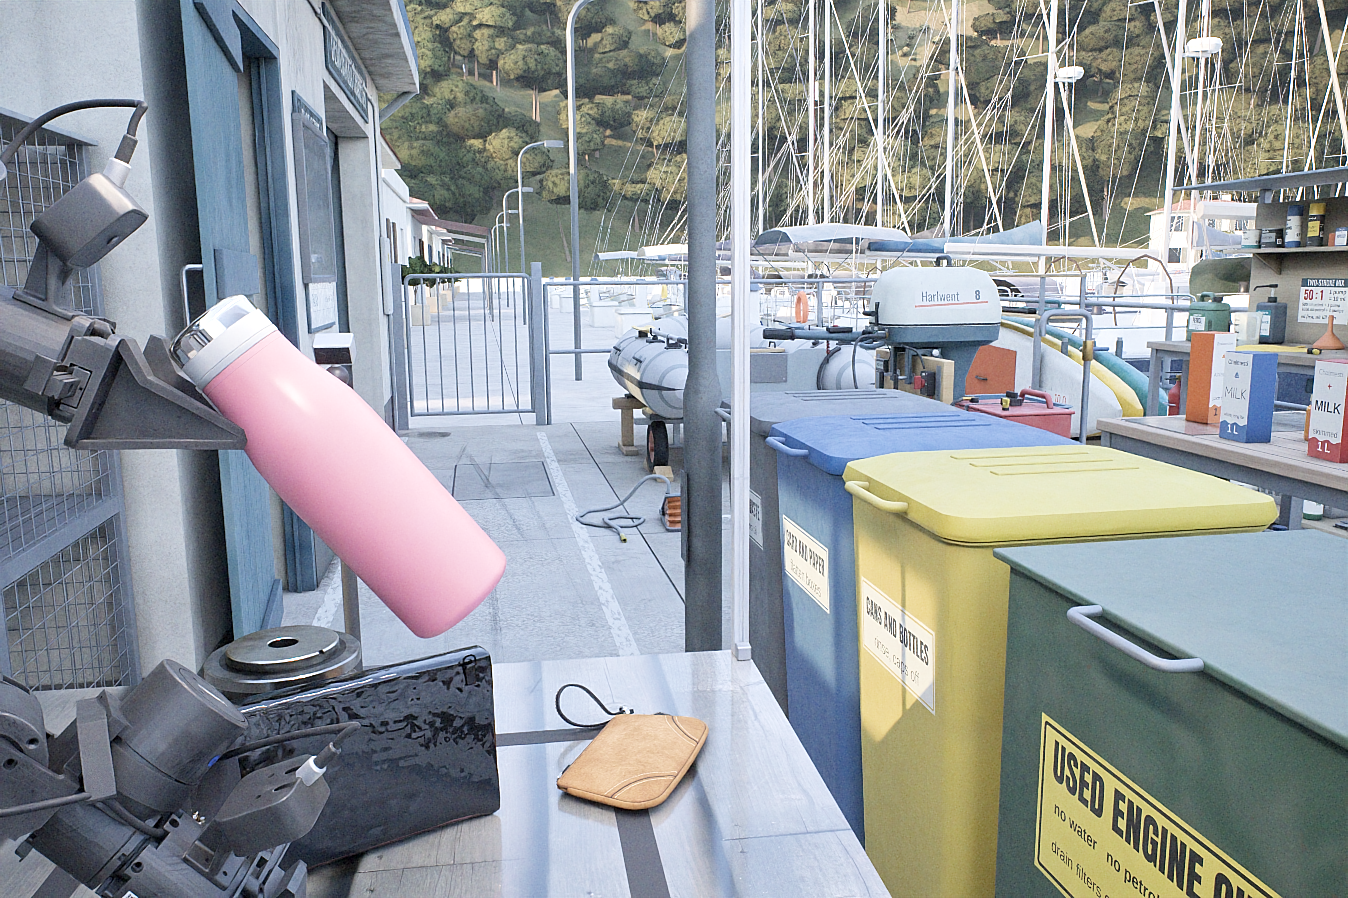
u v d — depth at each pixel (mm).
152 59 2281
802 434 2128
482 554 613
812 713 2192
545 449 7406
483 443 7703
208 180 2278
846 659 1991
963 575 1456
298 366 581
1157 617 1077
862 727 1885
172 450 2336
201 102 2242
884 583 1717
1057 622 1225
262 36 3529
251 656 983
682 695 1213
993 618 1469
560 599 3997
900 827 1737
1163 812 1043
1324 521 4448
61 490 2306
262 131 3827
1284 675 921
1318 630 1034
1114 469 1616
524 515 5393
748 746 1081
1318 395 2144
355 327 7244
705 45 2709
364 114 6643
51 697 1224
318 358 1176
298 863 631
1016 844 1343
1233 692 938
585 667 1302
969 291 4011
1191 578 1211
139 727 570
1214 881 972
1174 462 2475
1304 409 5261
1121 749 1110
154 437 558
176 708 575
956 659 1489
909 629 1625
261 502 2973
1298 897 871
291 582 4114
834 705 2039
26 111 2172
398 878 850
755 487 2512
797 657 2270
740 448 1299
